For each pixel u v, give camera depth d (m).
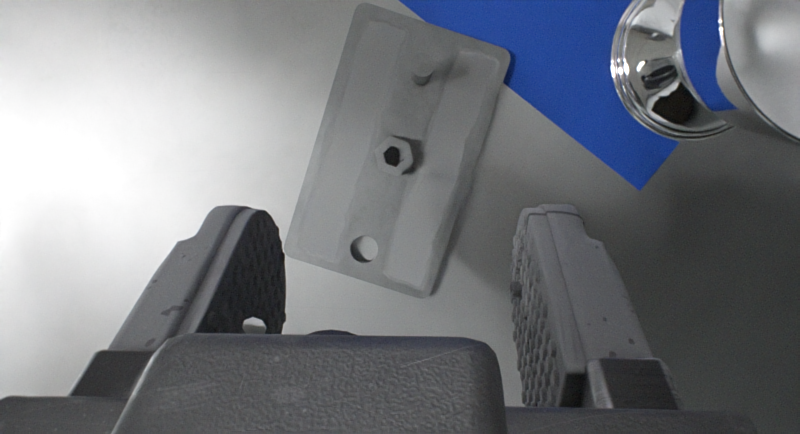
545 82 0.204
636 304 0.215
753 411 0.220
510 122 0.206
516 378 0.219
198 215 0.211
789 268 0.212
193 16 0.202
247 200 0.211
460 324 0.216
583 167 0.208
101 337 0.218
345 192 0.205
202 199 0.211
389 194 0.205
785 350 0.217
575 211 0.109
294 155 0.208
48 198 0.211
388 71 0.199
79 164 0.209
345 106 0.201
